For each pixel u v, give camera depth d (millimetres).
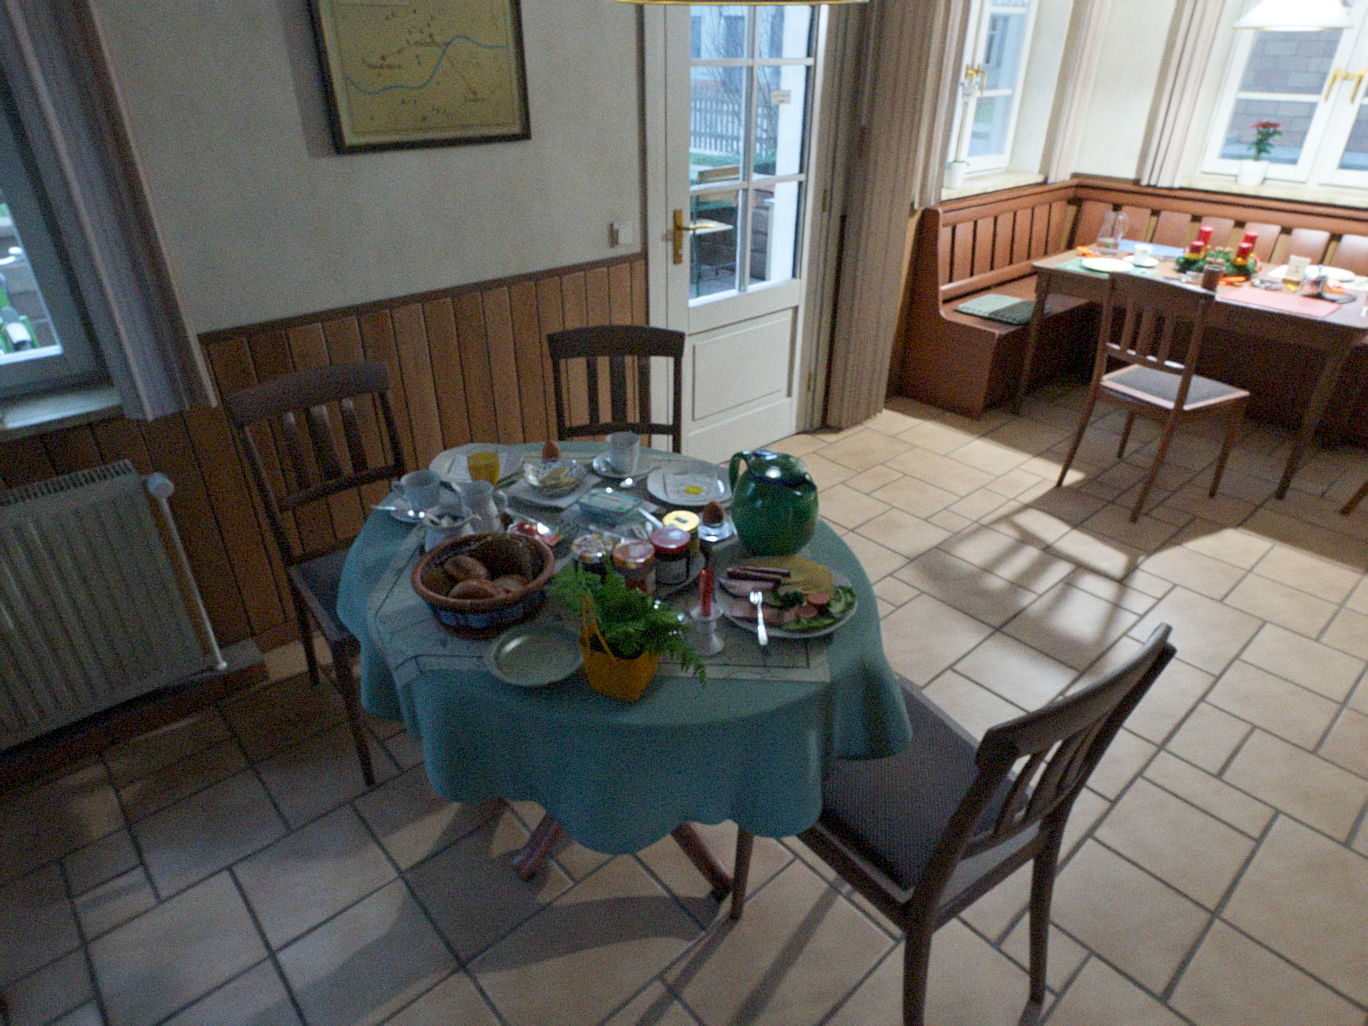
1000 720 2297
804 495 1500
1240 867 1893
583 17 2454
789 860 1902
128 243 1848
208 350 2111
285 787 2076
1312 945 1730
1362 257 3930
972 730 2263
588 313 2862
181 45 1848
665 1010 1605
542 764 1289
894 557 3019
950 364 4112
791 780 1258
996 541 3121
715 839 1949
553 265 2703
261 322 2169
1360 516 3305
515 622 1409
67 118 1695
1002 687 2415
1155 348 4366
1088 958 1704
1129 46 4399
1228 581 2898
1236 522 3256
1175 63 4195
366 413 2457
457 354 2585
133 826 1971
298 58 2008
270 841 1937
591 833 1245
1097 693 1064
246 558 2378
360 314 2335
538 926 1756
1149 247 3770
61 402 1998
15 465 1929
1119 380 3295
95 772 2114
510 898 1813
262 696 2362
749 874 1868
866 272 3629
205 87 1906
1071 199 4865
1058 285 3789
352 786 2080
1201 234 3699
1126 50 4415
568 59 2472
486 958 1694
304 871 1868
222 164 1985
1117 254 3986
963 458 3740
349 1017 1590
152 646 2163
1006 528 3204
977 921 1772
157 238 1856
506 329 2669
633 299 2971
